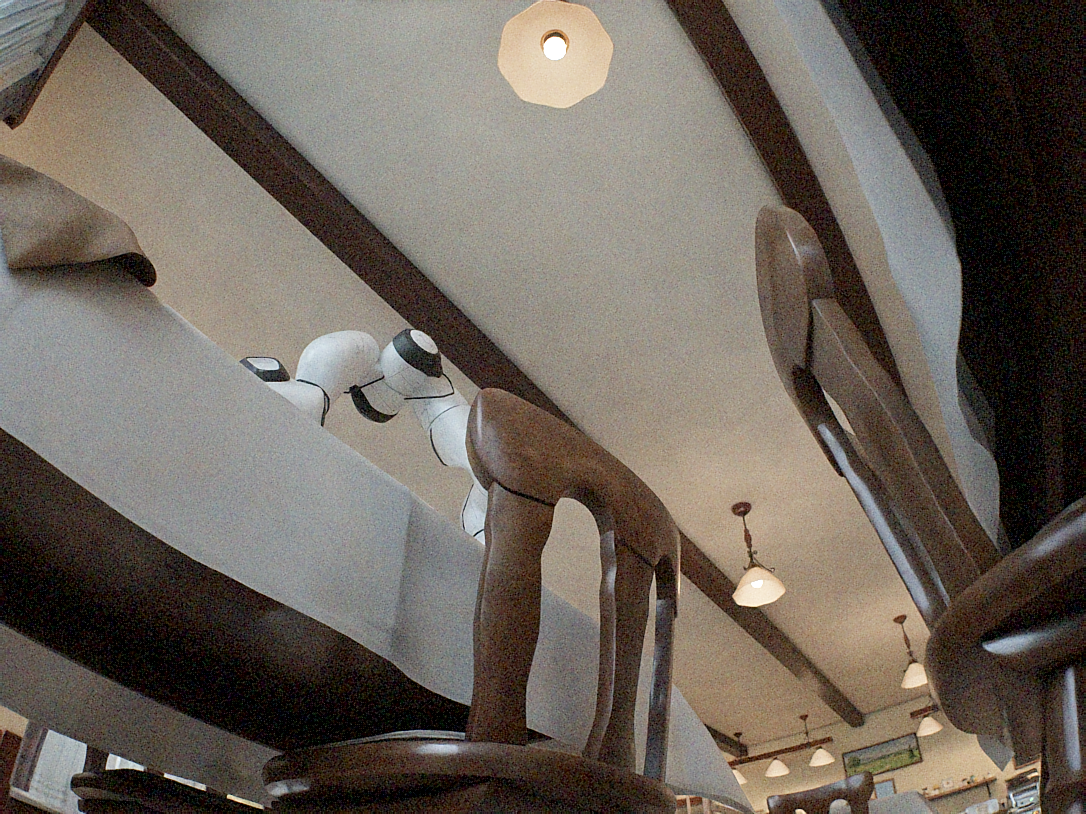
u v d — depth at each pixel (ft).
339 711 4.073
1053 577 0.875
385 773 1.629
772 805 7.402
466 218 8.518
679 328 9.791
